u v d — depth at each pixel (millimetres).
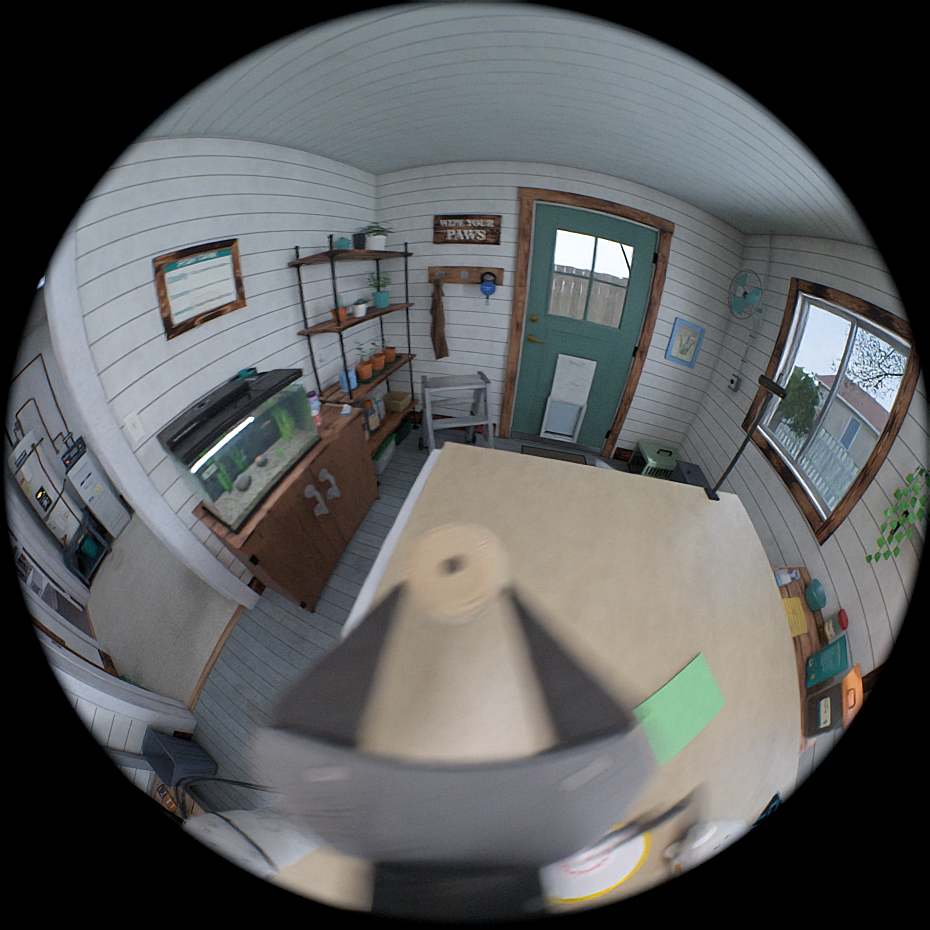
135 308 297
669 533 641
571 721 65
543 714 75
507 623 479
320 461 1138
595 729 58
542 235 1352
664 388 1780
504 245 1464
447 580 166
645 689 330
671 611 458
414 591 164
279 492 900
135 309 299
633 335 1620
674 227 962
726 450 1347
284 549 944
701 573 523
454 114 496
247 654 883
